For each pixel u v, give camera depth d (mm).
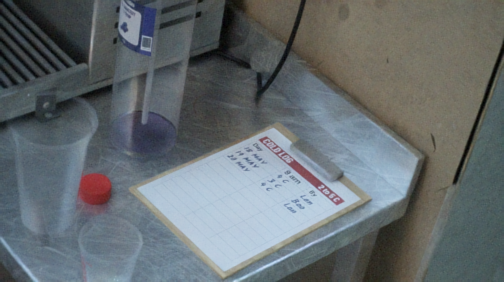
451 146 1208
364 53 1270
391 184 1273
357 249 1304
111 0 1241
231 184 1227
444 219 1255
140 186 1202
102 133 1267
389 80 1252
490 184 1276
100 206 1174
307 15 1326
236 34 1412
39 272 1087
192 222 1170
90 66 1285
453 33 1152
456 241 1311
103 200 1175
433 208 1265
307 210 1213
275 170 1257
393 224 1330
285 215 1201
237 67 1409
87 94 1319
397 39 1220
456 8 1137
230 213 1190
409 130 1253
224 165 1250
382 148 1265
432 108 1212
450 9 1144
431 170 1245
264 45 1375
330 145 1315
